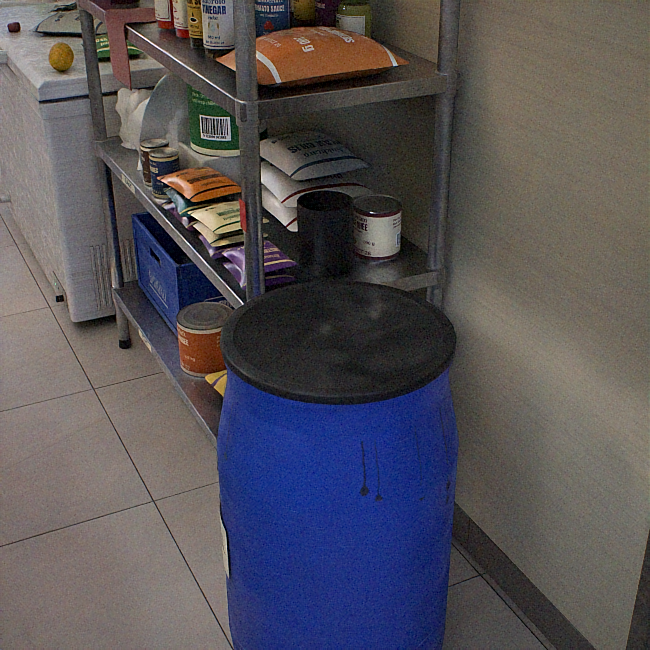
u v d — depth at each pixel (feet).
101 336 10.831
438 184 6.652
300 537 5.279
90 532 7.997
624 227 5.341
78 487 8.509
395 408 5.028
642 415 5.544
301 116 8.848
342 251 6.810
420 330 5.479
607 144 5.319
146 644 6.955
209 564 7.663
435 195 6.696
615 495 5.925
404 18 6.908
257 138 5.893
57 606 7.281
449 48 6.211
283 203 7.367
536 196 5.986
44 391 9.855
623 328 5.529
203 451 8.958
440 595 5.923
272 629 5.720
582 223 5.651
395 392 4.940
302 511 5.187
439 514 5.522
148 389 9.880
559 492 6.455
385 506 5.194
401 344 5.344
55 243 10.688
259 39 6.173
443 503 5.533
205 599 7.337
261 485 5.258
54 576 7.556
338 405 4.911
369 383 4.999
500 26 5.941
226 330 5.456
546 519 6.665
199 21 6.765
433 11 6.560
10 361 10.368
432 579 5.725
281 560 5.411
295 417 5.022
